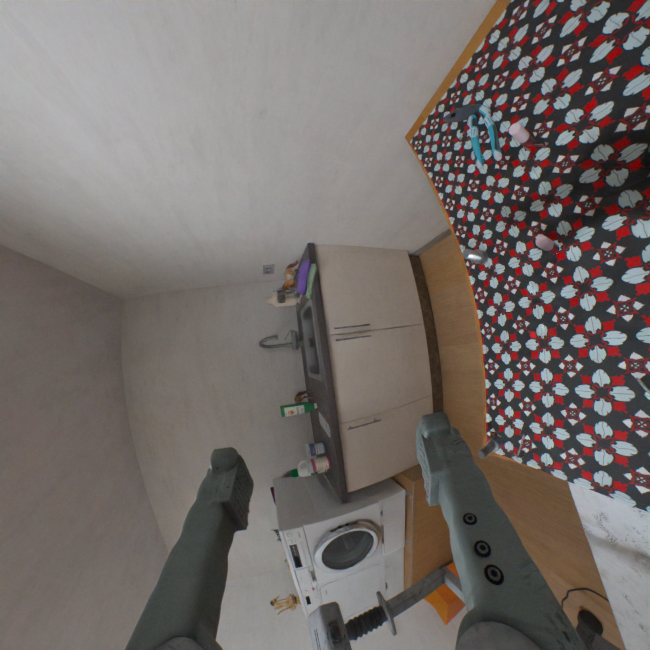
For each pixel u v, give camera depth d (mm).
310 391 1484
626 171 95
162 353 1357
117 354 1185
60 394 624
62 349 676
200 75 234
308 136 461
